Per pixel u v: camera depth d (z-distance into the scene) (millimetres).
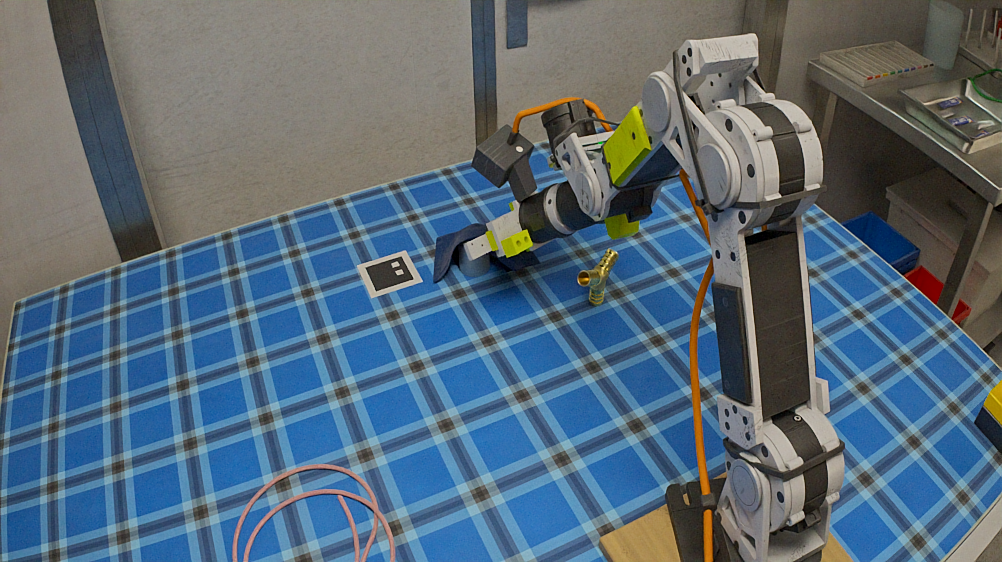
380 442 758
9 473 702
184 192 1138
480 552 653
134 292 968
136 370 845
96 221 1026
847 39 1564
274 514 686
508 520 680
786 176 443
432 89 1246
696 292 934
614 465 726
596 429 764
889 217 1785
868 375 801
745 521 521
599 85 1401
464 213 1093
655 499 691
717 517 571
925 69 1444
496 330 890
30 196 945
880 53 1514
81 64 881
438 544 660
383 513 688
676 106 501
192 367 849
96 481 707
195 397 810
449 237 1030
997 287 1614
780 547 527
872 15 1559
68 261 1035
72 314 932
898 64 1471
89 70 892
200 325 910
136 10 938
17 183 923
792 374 501
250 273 994
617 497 695
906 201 1699
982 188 1101
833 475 482
